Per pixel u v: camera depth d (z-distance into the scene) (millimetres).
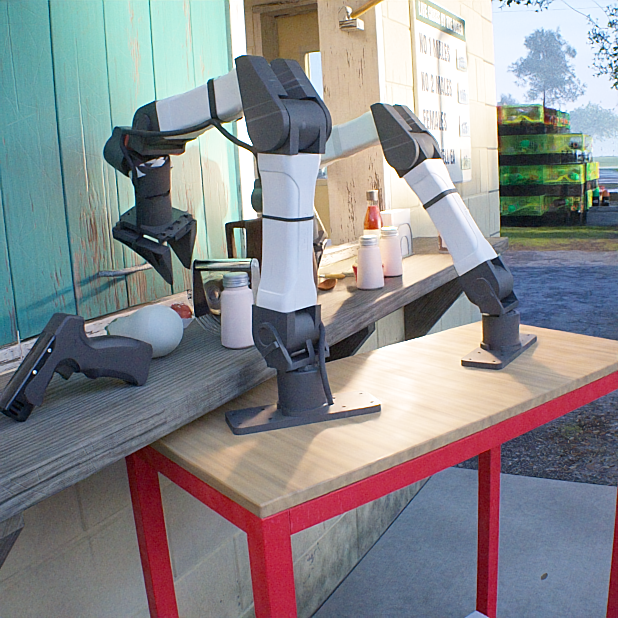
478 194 3143
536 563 2028
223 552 1489
